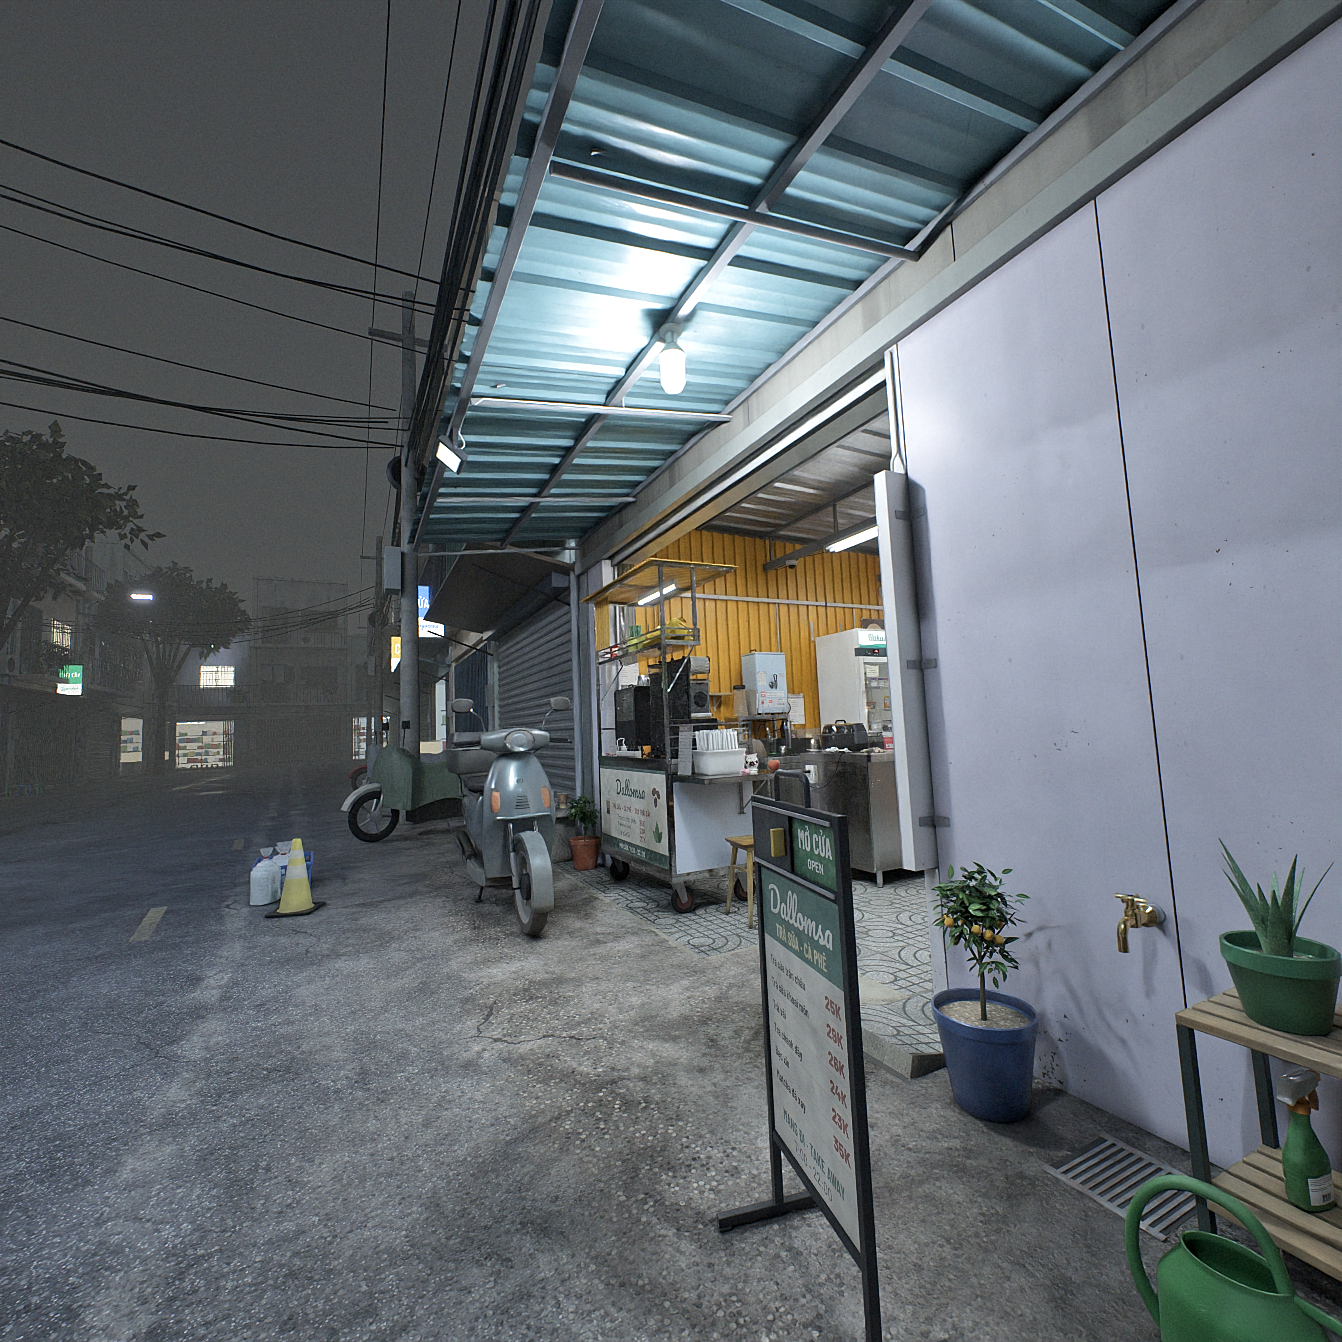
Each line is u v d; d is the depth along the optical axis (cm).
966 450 207.5
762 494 541.3
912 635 223.1
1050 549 182.3
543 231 190.9
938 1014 174.4
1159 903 157.3
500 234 192.2
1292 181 135.5
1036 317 186.3
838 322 258.3
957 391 210.7
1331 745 129.7
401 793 663.3
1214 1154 147.0
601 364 275.1
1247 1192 121.2
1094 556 171.4
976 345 204.3
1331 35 130.2
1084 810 173.5
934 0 143.4
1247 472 142.1
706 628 606.4
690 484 369.5
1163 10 154.4
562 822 528.4
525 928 332.3
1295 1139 118.5
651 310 242.2
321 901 420.8
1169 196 156.0
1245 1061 142.0
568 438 345.2
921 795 217.2
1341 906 128.3
